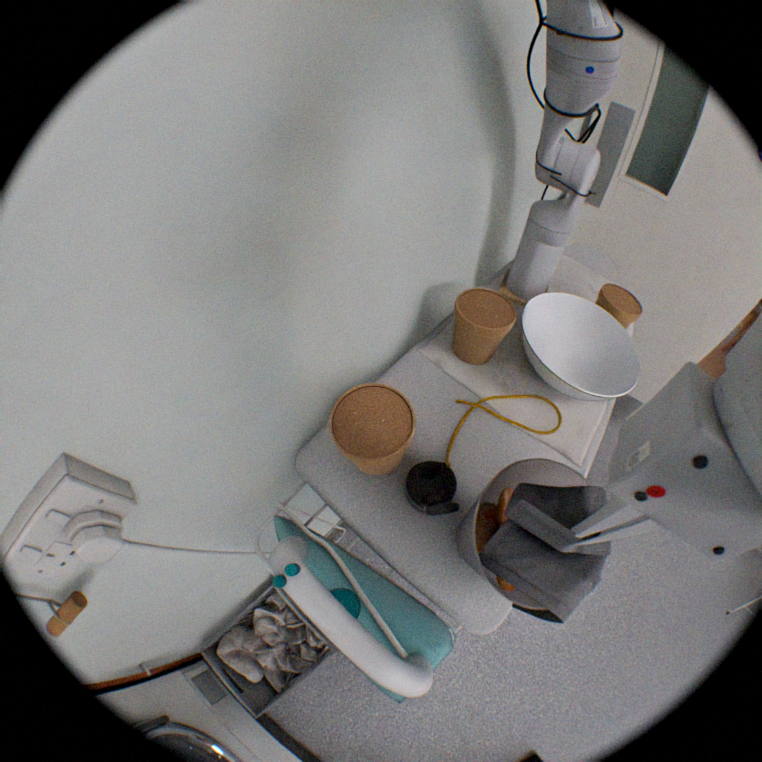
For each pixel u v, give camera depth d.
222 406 0.273
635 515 0.115
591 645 0.740
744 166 0.301
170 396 0.213
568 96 0.206
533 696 0.651
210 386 0.246
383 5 0.113
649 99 0.386
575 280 0.641
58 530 0.125
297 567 0.209
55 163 0.060
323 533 0.955
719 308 0.654
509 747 0.514
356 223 0.271
